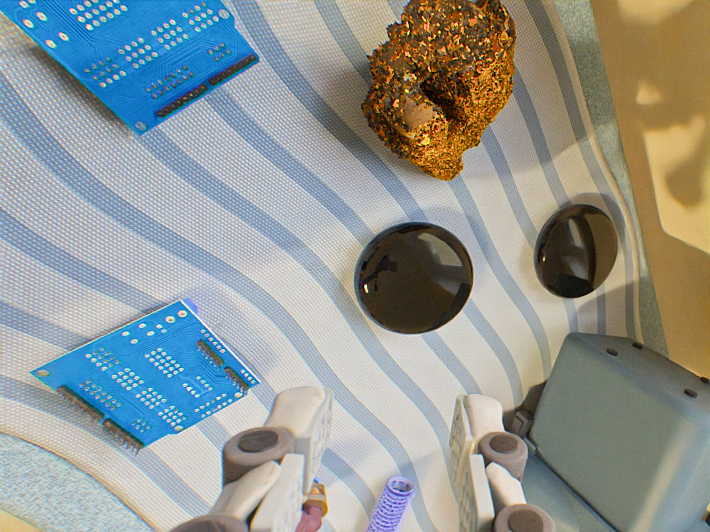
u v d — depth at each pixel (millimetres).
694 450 249
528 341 324
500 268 289
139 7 159
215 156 193
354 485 289
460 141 224
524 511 94
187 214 195
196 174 192
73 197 175
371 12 204
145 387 201
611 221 304
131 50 161
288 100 200
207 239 202
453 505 344
